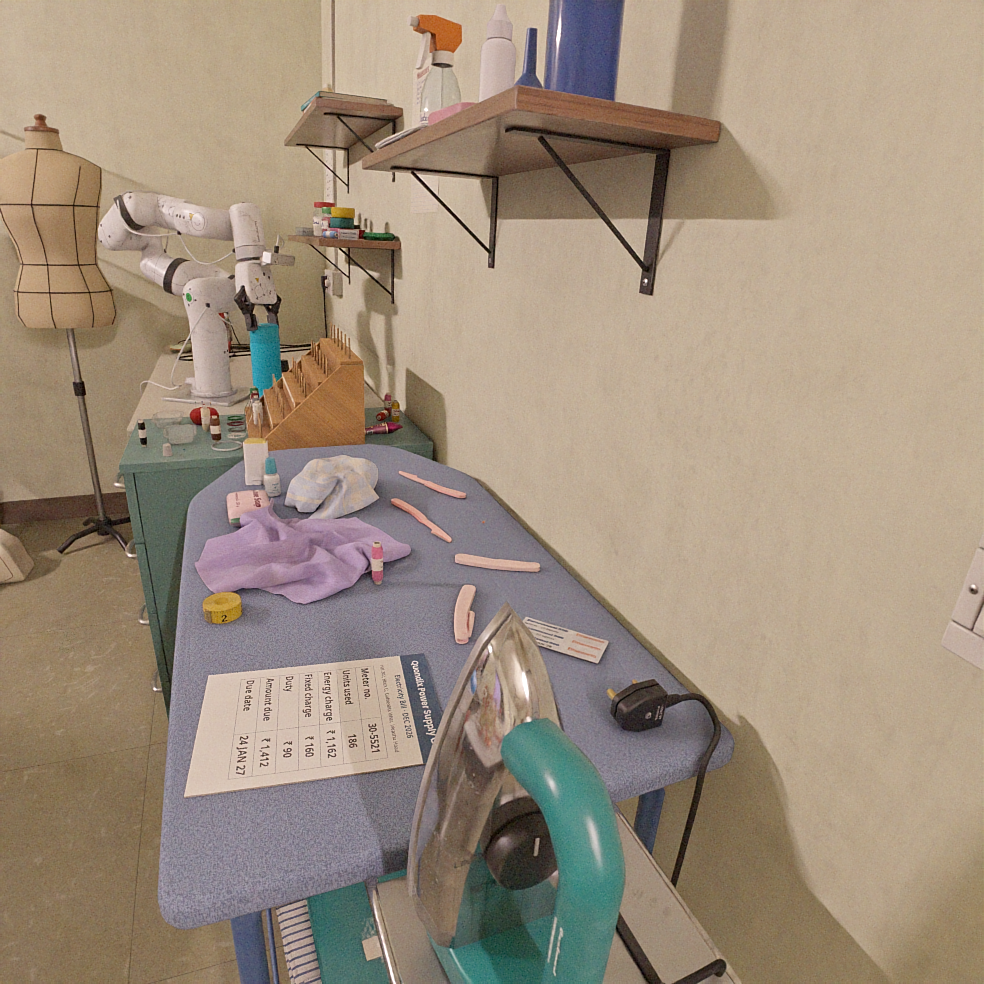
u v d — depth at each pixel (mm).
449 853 340
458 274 1189
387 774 502
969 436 376
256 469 1041
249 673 603
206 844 430
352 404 1289
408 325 1546
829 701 492
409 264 1491
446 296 1264
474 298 1124
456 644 672
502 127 549
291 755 511
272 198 2523
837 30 425
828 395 470
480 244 1016
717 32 530
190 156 2359
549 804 274
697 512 623
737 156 527
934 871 415
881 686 448
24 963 1021
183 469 1209
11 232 1966
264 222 2545
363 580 784
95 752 1486
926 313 393
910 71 382
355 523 927
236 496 926
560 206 814
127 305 2464
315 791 481
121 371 2542
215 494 1003
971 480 377
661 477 672
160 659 1332
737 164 529
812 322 477
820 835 509
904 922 438
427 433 1476
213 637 655
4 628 1909
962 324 373
